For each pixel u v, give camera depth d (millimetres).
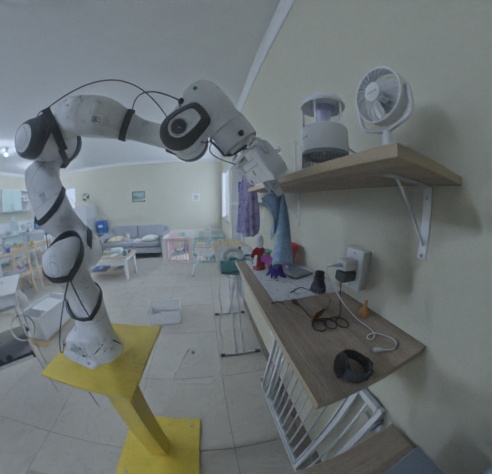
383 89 229
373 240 460
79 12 410
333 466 210
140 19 632
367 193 471
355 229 531
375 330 365
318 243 743
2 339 610
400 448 197
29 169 287
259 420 881
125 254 2982
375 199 443
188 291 2763
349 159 239
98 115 293
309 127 375
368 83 264
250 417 905
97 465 402
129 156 4024
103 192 4609
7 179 2610
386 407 323
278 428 800
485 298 161
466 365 165
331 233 655
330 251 664
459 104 166
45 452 334
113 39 729
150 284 2933
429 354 256
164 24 731
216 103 328
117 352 466
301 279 705
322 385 245
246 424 853
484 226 170
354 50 371
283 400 1029
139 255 4690
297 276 712
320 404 212
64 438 459
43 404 590
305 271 769
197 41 963
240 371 1318
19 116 1064
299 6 537
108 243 4161
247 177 494
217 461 596
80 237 382
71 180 4281
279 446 689
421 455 101
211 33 892
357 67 389
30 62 555
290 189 698
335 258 635
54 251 301
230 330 1869
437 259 273
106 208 4712
